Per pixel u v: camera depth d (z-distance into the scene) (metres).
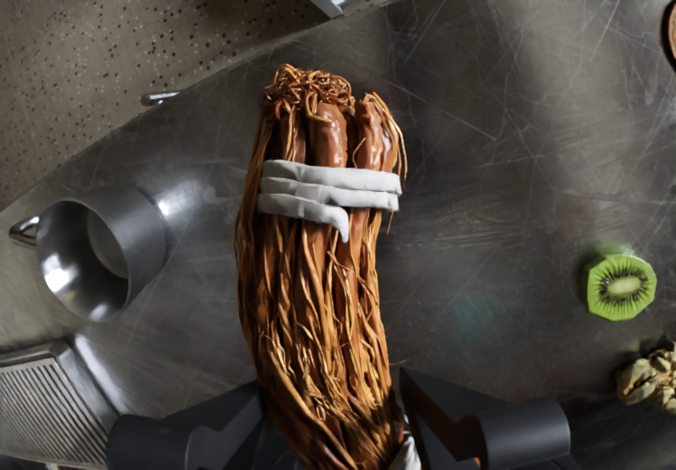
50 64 1.162
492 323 0.232
